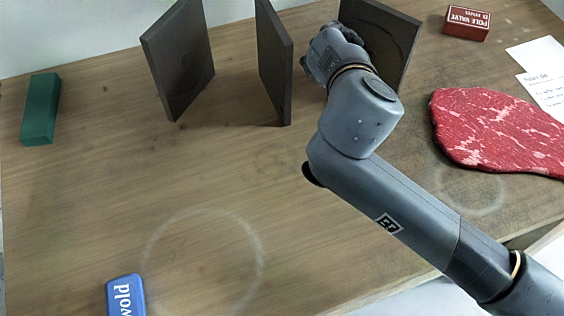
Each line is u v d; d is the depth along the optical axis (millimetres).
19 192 686
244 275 614
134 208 671
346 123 440
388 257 630
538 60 848
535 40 880
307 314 586
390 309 1349
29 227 653
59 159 720
